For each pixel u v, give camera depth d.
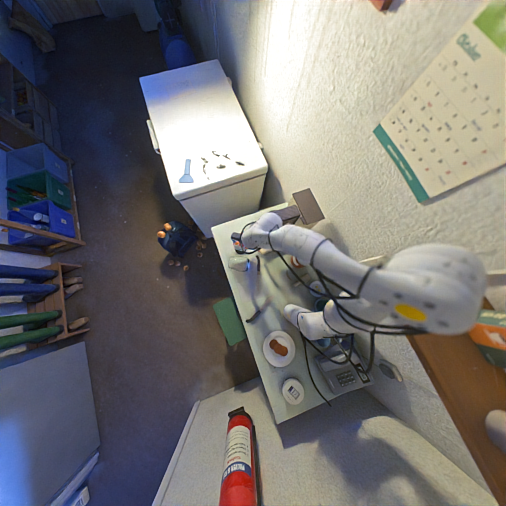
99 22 2.532
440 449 0.558
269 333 0.818
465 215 0.314
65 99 2.152
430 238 0.380
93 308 1.537
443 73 0.280
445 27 0.264
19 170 1.618
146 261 1.647
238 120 0.995
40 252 1.550
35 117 1.762
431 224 0.369
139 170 1.901
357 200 0.537
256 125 1.109
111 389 1.384
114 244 1.686
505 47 0.223
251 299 0.856
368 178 0.475
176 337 1.483
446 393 0.284
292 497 0.590
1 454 0.857
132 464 1.267
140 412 1.347
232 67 1.165
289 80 0.652
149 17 2.339
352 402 0.864
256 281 0.867
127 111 2.111
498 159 0.257
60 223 1.508
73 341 1.469
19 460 0.903
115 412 1.346
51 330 1.217
